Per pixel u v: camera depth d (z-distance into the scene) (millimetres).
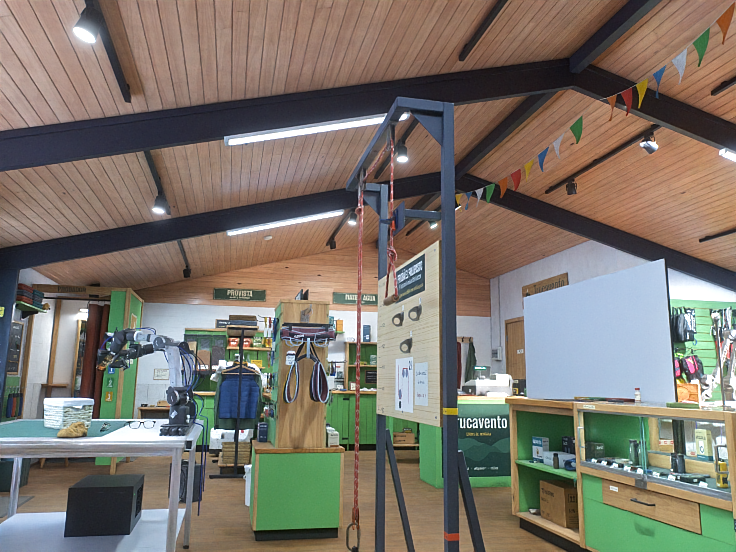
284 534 3887
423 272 2307
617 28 3889
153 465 7186
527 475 4418
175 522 2424
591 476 3453
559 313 5079
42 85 3115
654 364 3924
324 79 3837
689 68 4248
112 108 3532
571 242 7973
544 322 5311
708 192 5795
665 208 6338
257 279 9751
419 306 2315
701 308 7289
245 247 8210
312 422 4043
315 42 3359
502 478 6064
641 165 5663
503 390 6366
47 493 5331
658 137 5149
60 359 7450
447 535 1937
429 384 2165
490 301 10600
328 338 3913
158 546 2850
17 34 2669
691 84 4400
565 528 3868
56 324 7497
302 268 9950
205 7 2808
